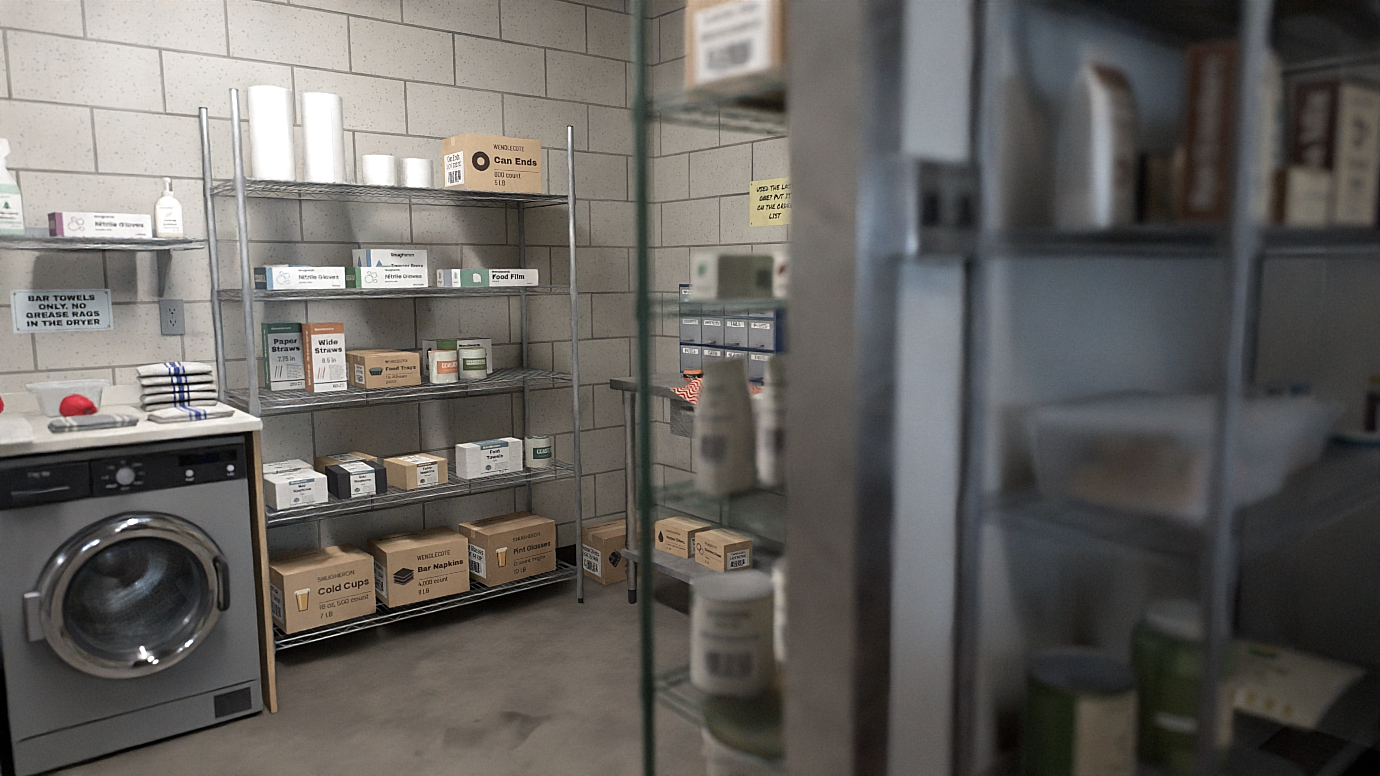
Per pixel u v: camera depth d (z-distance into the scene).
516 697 2.900
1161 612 1.459
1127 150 1.232
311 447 3.423
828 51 1.196
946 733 1.418
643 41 1.579
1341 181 1.317
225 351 3.209
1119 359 1.650
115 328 2.998
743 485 1.661
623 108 4.139
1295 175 1.209
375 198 3.485
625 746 2.596
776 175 3.670
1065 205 1.247
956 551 1.389
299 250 3.331
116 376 3.013
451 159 3.411
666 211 4.229
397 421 3.619
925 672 1.368
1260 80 1.024
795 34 1.238
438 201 3.640
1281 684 1.576
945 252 1.222
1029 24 1.381
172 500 2.582
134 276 3.018
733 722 1.675
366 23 3.404
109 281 2.976
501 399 3.894
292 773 2.466
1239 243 1.042
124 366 3.024
